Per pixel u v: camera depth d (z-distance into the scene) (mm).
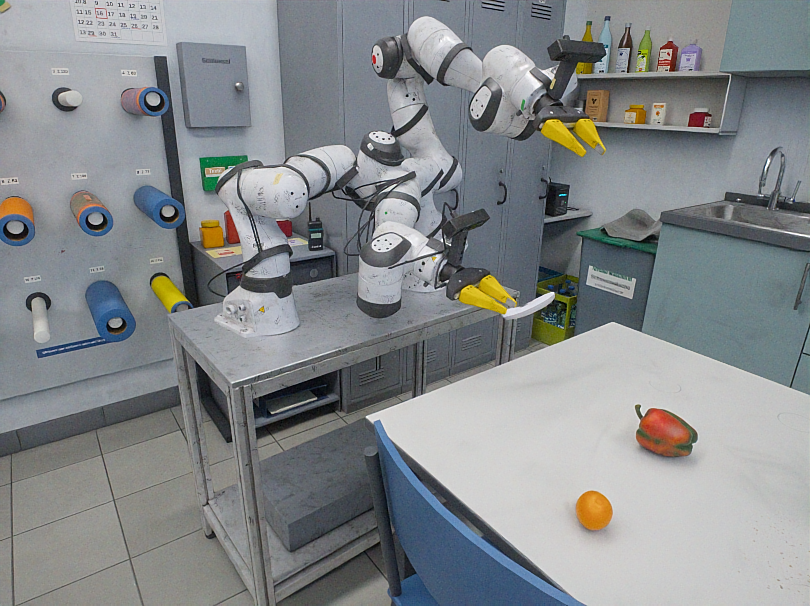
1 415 1889
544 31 2278
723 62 2013
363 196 1365
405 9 1845
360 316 1353
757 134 2248
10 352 1826
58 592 1390
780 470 816
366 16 1765
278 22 2061
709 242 1964
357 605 1386
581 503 690
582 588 611
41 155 1714
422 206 1447
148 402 2210
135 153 1884
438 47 1198
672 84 2496
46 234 1790
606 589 610
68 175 1778
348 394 2220
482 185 2329
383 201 1210
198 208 2105
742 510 733
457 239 1025
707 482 790
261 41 2057
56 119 1709
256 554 1186
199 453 1486
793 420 952
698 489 775
